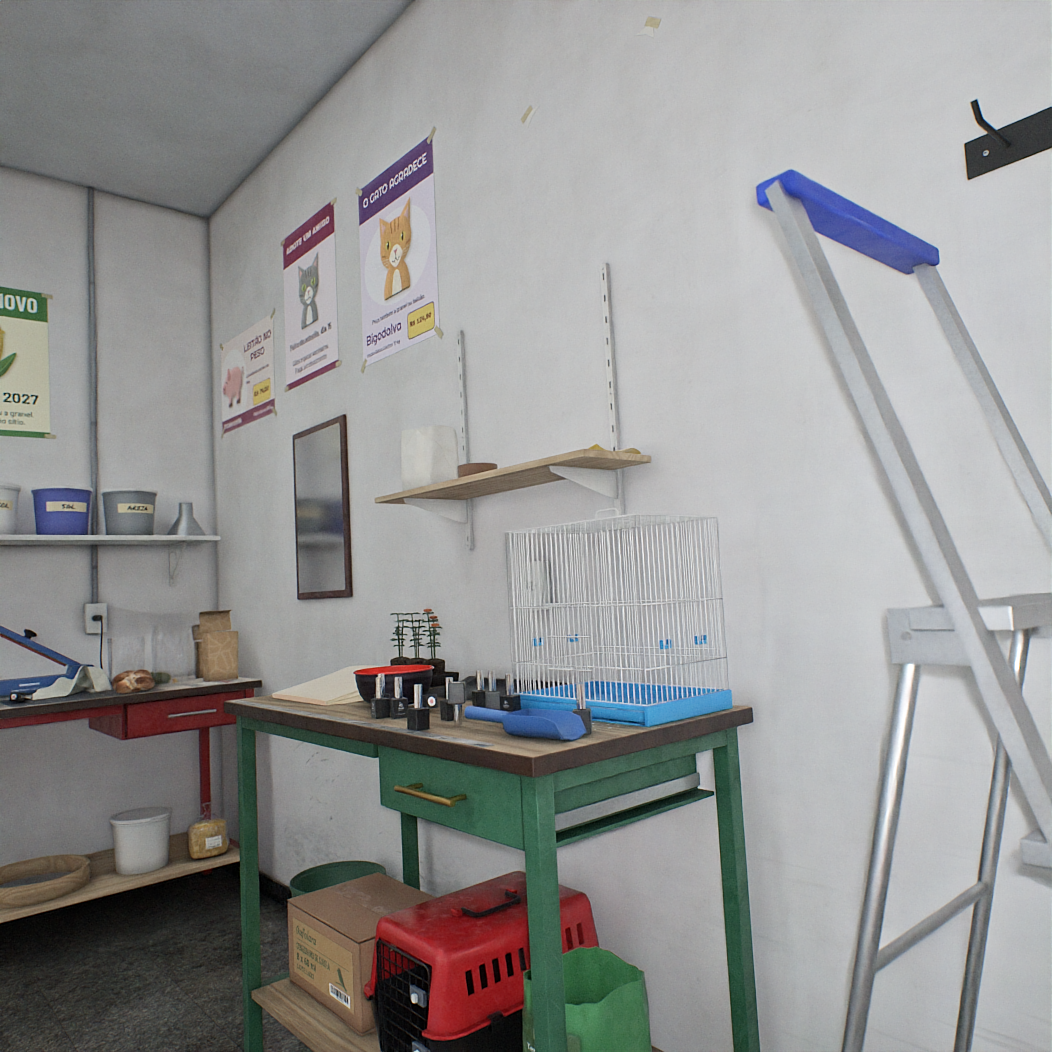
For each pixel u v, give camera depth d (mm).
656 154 1756
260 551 3319
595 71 1899
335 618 2828
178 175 3426
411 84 2500
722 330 1621
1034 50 1207
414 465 2116
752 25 1577
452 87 2335
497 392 2162
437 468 2102
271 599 3233
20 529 3207
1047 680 1184
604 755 1269
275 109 3004
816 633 1460
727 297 1613
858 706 1399
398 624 2346
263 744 3274
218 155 3290
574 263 1945
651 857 1743
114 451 3458
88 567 3352
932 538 815
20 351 3264
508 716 1334
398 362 2537
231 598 3548
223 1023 2242
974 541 1262
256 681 3153
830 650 1440
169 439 3610
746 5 1588
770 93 1545
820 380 1460
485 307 2206
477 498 2222
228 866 3506
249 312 3436
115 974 2581
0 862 3063
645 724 1375
